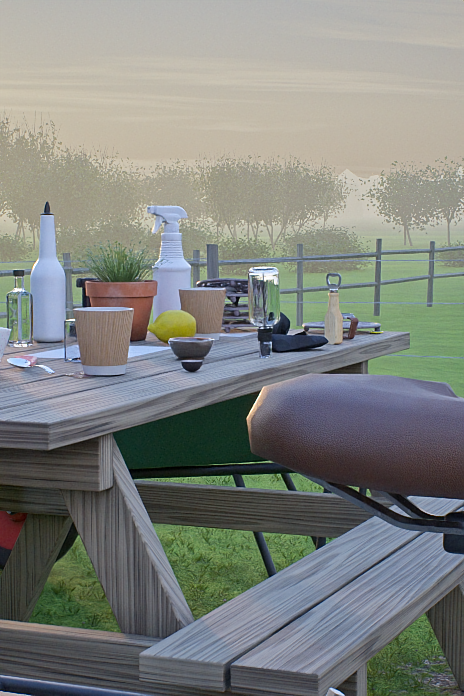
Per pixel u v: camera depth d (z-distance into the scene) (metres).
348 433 0.738
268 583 2.495
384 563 2.633
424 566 2.611
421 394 0.765
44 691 0.944
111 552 2.356
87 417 2.226
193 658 2.078
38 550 3.812
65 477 2.324
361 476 0.737
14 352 3.179
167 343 3.351
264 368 2.850
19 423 2.144
